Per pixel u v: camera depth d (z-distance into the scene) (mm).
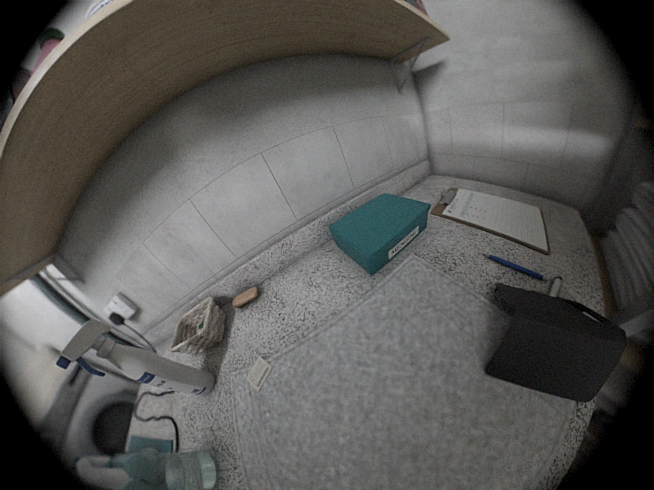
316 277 316
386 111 326
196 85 122
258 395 129
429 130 414
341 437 68
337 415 93
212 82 136
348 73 231
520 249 127
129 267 173
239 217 293
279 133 253
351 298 241
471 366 76
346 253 333
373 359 142
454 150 375
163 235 212
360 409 93
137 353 69
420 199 401
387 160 408
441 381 83
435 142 427
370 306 210
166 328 261
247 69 151
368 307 210
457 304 144
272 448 59
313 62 190
